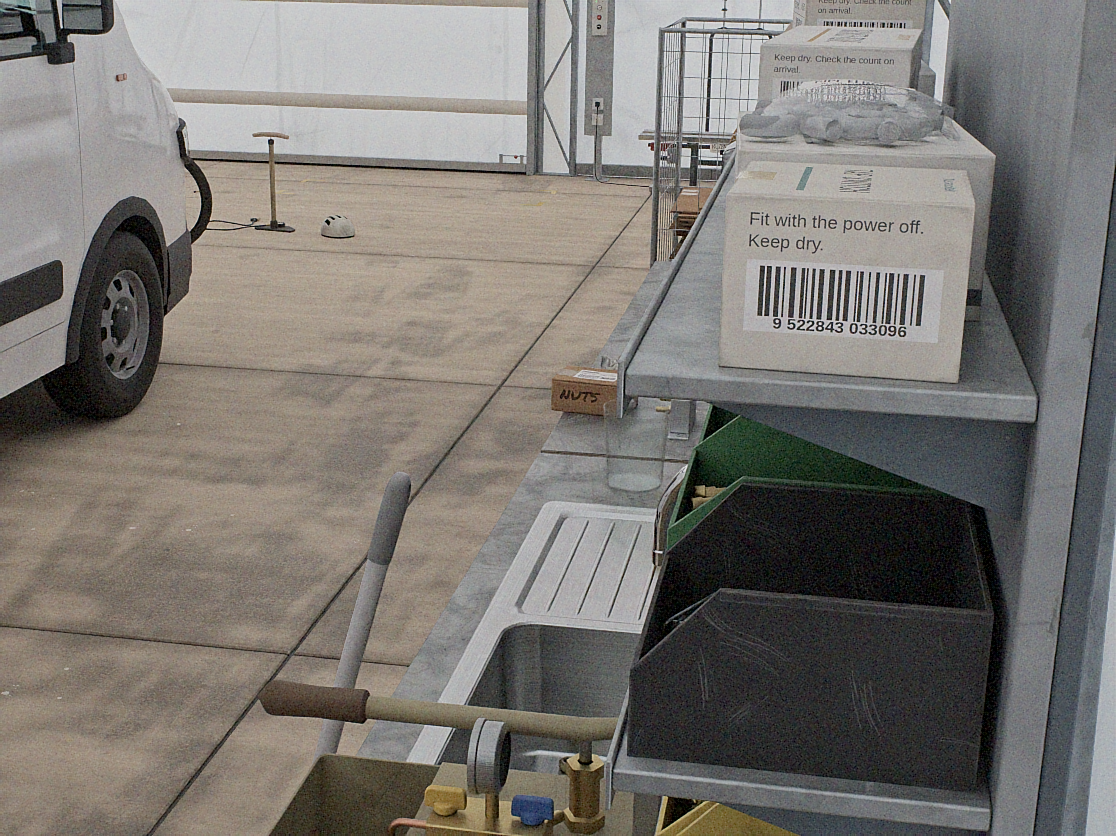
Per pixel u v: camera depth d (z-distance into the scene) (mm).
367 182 11984
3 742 3672
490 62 12297
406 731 1923
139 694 3914
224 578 4623
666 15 12064
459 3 12204
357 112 12616
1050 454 632
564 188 11861
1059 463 633
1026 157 729
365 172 12481
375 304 8059
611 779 715
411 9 12297
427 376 6766
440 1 12221
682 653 704
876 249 635
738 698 705
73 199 5484
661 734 718
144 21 12715
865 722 697
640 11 12088
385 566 1604
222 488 5367
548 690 2253
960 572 802
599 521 2635
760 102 828
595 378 3218
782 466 979
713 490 955
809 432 666
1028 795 677
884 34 1048
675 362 670
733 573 842
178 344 7217
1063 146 613
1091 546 640
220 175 12201
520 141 12445
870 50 924
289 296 8203
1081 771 1198
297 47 12547
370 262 9082
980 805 688
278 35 12546
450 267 8984
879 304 642
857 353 649
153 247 6331
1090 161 597
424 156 12624
